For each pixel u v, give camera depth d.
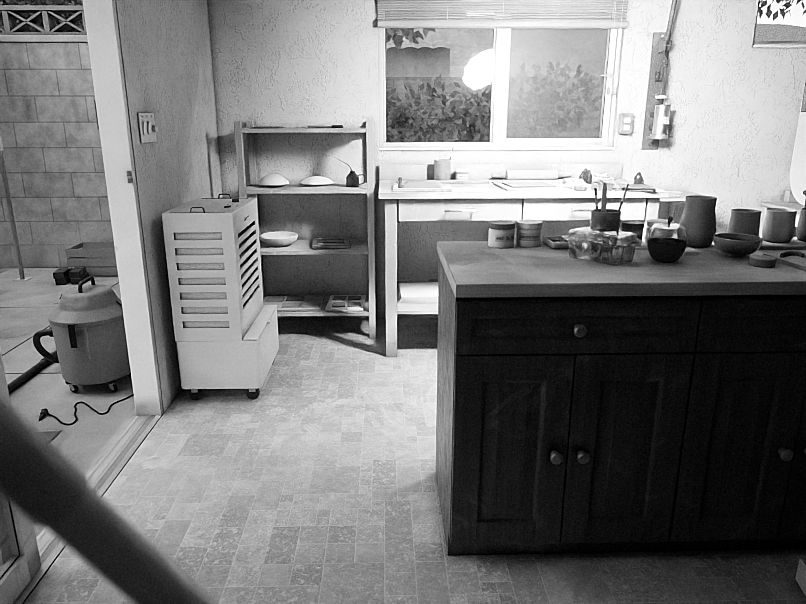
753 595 1.702
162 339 2.742
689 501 1.758
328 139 3.711
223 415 2.729
